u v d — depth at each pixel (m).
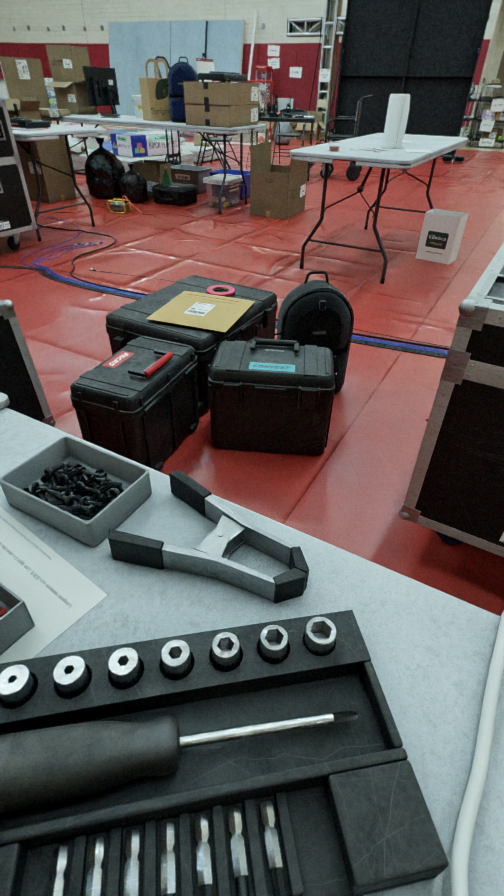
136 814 0.236
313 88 13.218
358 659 0.300
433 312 2.816
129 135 6.154
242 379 1.515
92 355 2.274
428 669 0.321
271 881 0.229
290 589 0.353
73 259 3.456
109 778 0.244
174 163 6.091
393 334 2.551
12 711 0.272
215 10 13.472
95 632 0.337
